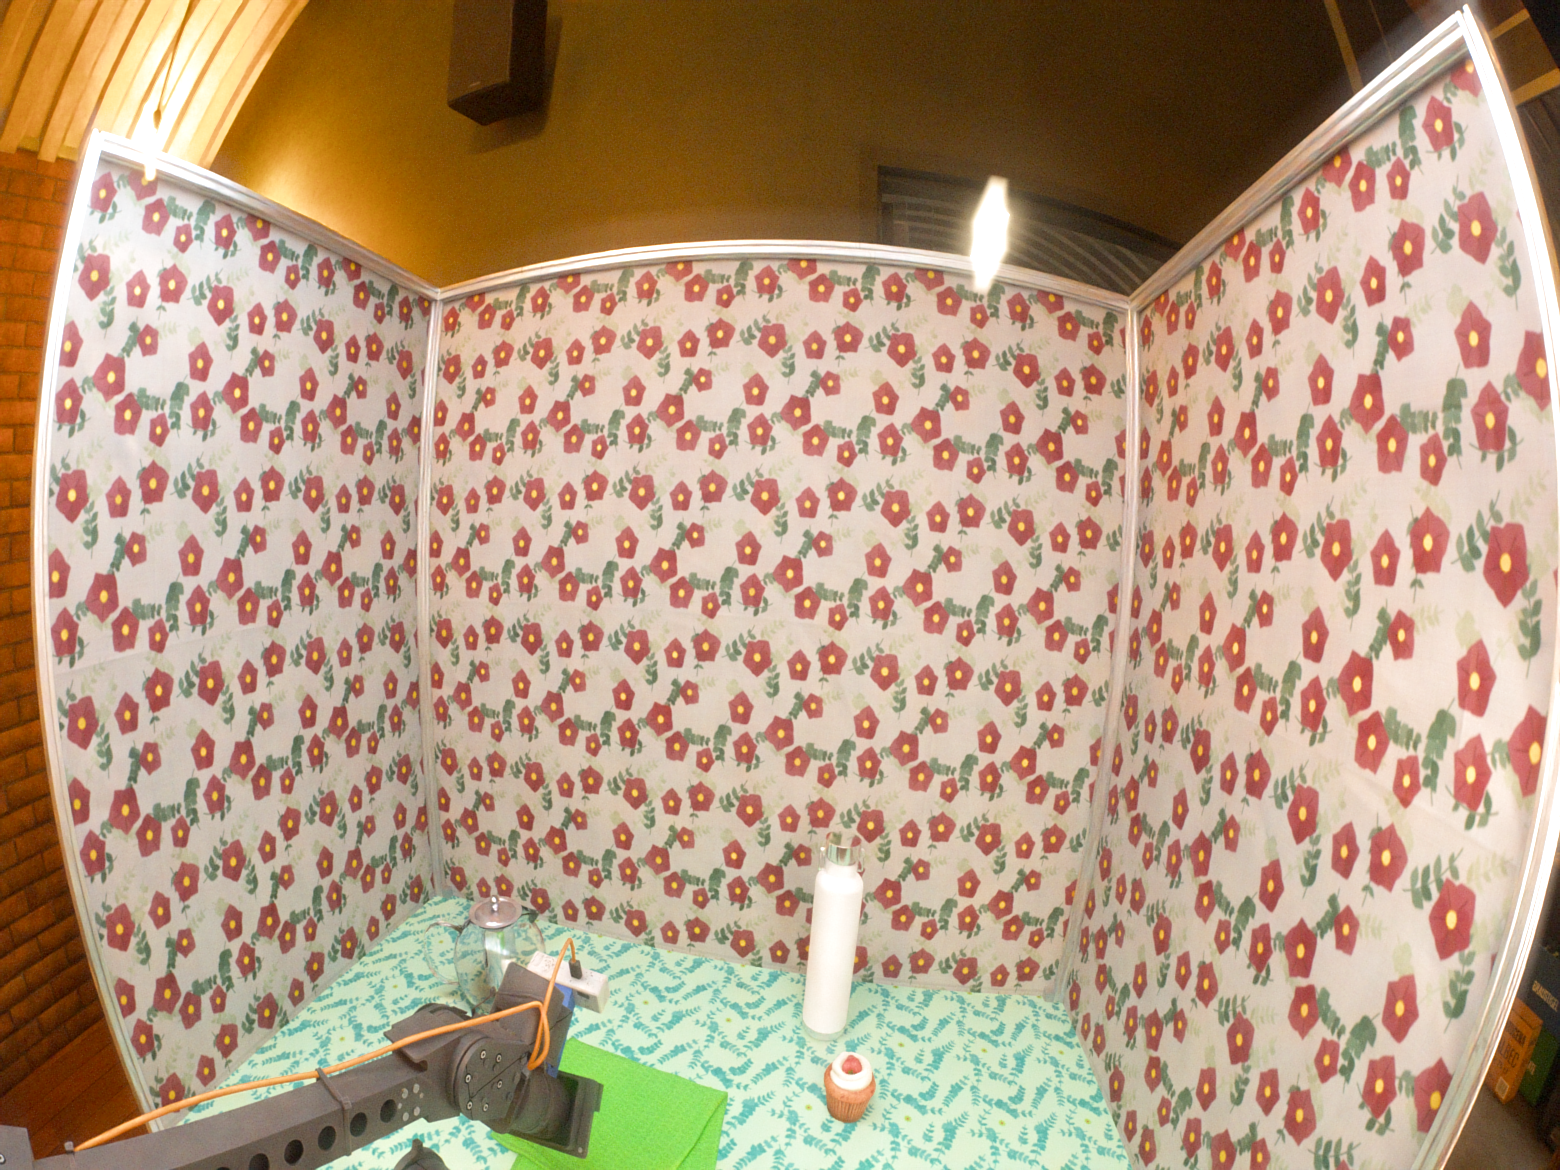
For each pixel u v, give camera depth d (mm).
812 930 866
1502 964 121
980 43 844
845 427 857
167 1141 174
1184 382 601
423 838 1092
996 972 971
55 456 278
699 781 1001
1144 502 750
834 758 954
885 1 855
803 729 954
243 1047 605
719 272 841
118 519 386
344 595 822
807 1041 872
